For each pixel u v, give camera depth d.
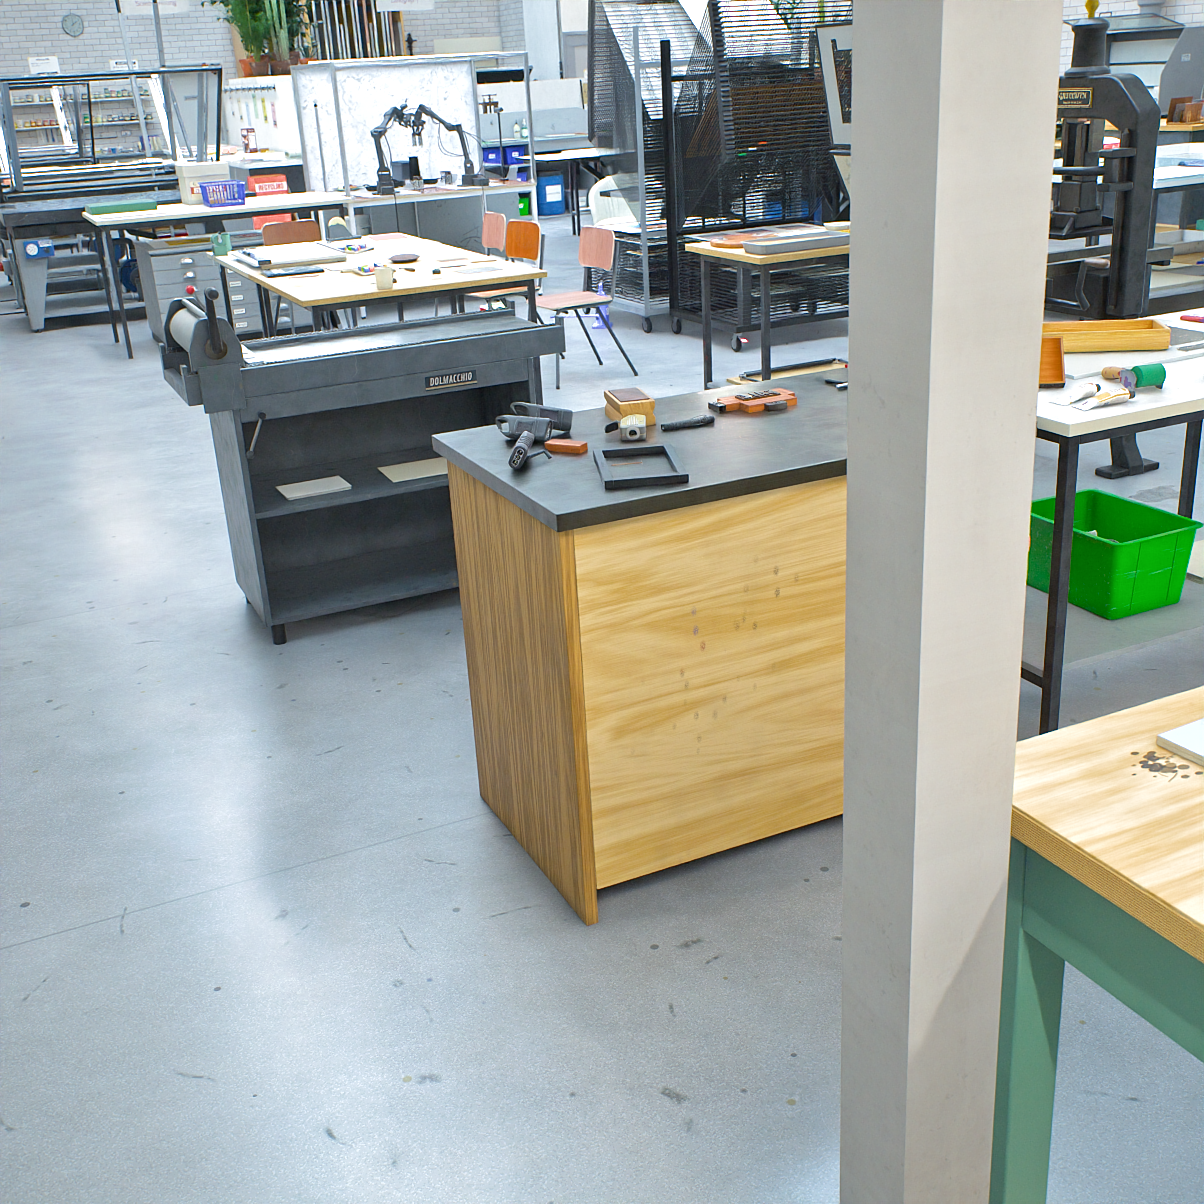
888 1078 1.473
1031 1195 1.664
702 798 2.829
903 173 1.143
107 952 2.818
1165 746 1.516
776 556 2.717
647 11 8.897
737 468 2.653
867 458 1.273
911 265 1.158
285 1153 2.260
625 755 2.711
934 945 1.392
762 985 2.596
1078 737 1.553
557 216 16.353
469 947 2.762
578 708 2.629
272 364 4.045
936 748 1.306
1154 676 3.750
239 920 2.899
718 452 2.769
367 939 2.808
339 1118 2.328
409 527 4.871
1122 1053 2.370
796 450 2.750
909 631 1.268
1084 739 1.548
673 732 2.744
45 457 6.756
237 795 3.412
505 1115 2.312
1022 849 1.472
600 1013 2.546
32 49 20.951
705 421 2.991
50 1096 2.423
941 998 1.421
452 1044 2.489
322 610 4.338
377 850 3.130
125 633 4.484
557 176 16.270
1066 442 2.906
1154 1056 2.359
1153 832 1.360
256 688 4.013
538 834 2.974
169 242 9.428
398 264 7.155
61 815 3.368
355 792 3.391
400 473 4.466
